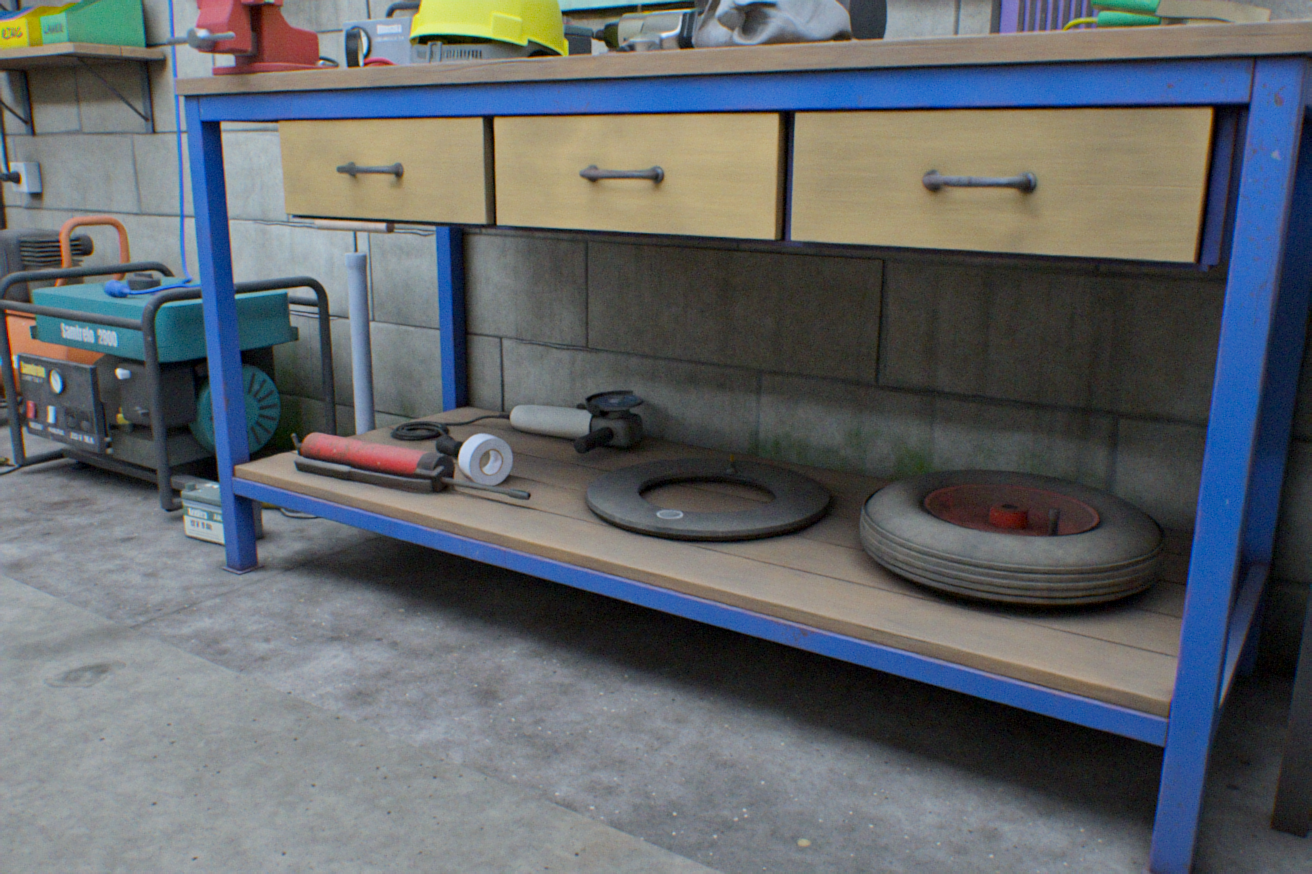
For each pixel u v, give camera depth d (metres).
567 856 1.181
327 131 1.629
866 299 1.853
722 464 1.867
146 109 2.837
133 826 1.224
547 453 2.026
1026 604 1.316
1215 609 1.069
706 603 1.410
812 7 1.260
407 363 2.497
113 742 1.399
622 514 1.614
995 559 1.309
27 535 2.162
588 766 1.363
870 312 1.854
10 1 3.109
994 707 1.516
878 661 1.288
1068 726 1.466
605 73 1.326
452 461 1.815
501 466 1.829
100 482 2.512
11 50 2.708
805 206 1.229
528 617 1.800
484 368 2.368
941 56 1.102
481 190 1.486
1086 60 1.030
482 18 1.519
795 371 1.955
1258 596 1.438
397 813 1.255
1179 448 1.625
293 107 1.654
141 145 2.894
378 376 2.559
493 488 1.725
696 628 1.763
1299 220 1.444
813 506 1.653
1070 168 1.067
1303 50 0.932
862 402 1.894
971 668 1.231
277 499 1.869
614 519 1.616
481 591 1.905
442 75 1.468
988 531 1.458
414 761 1.365
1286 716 1.494
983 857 1.190
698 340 2.054
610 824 1.245
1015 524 1.452
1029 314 1.708
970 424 1.795
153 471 2.443
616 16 2.013
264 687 1.554
